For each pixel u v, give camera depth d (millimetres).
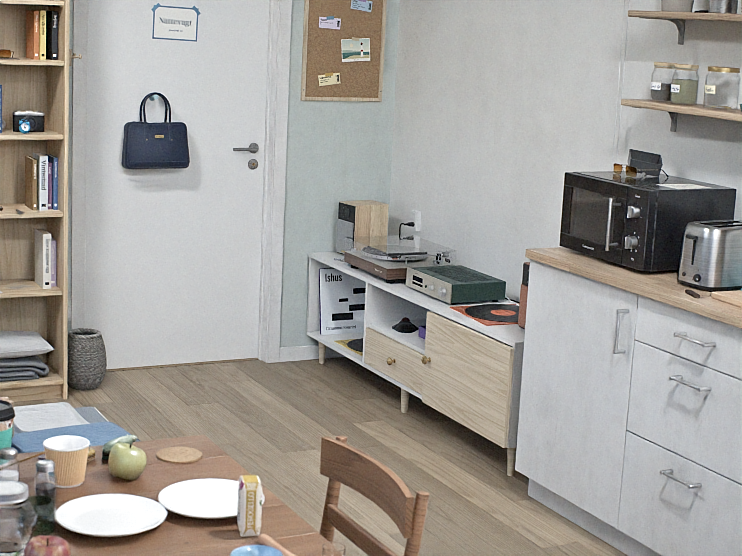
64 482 2586
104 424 4488
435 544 4315
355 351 6107
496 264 5716
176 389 5909
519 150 5517
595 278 4243
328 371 6324
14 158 5679
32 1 5312
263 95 6240
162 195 6112
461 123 5919
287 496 4679
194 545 2347
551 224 5337
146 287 6163
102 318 6096
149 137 5919
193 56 6051
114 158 5978
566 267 4382
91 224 5988
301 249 6395
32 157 5592
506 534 4426
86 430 4417
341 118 6357
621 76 4893
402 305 5960
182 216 6175
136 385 5940
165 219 6141
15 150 5674
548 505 4688
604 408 4265
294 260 6389
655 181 4390
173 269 6206
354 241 6262
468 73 5847
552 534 4443
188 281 6251
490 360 4945
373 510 4586
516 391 4868
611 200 4254
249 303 6413
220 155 6202
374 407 5784
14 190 5705
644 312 4063
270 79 6208
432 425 5568
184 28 6003
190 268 6243
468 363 5087
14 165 5684
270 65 6195
